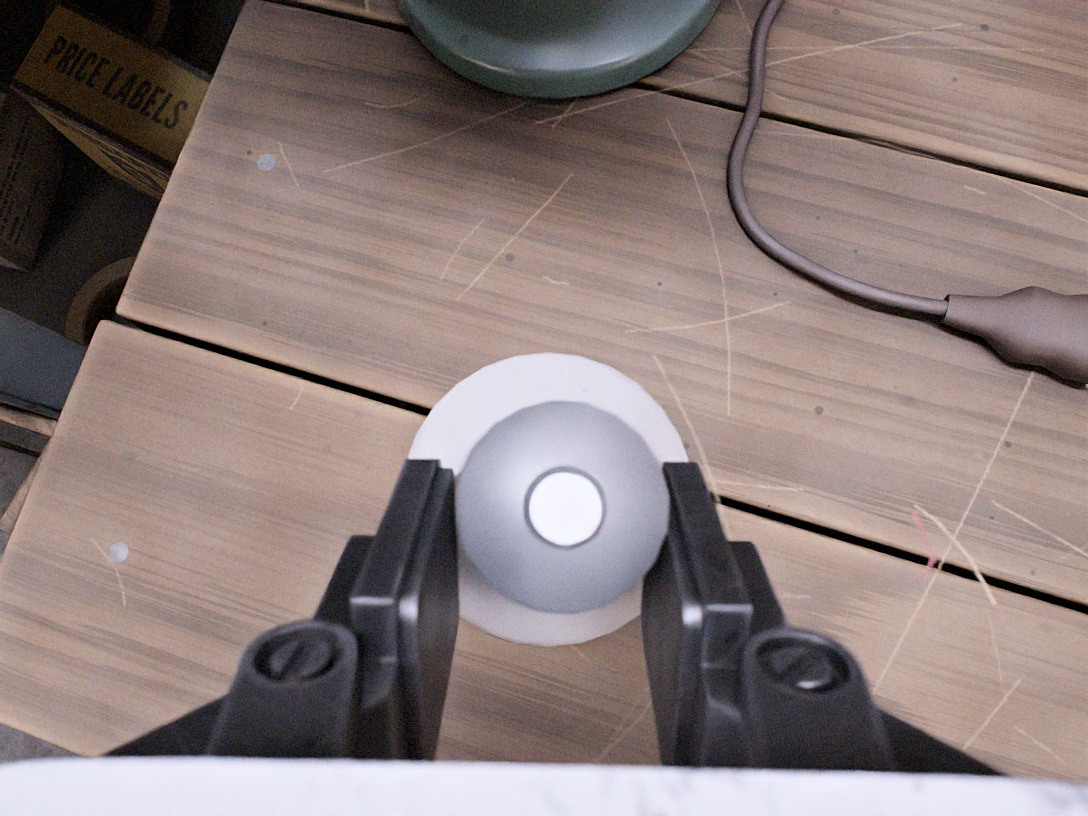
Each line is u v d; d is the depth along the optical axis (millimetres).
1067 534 249
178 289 287
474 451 101
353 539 117
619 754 246
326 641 90
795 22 289
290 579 264
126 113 509
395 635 91
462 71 288
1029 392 258
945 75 281
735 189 274
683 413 265
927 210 272
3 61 689
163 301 286
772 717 76
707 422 264
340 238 286
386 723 88
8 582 270
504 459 99
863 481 257
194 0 686
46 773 52
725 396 265
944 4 287
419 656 95
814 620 250
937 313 256
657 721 112
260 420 275
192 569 267
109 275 616
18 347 301
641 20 275
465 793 50
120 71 516
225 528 269
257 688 80
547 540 94
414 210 286
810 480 258
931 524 253
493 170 287
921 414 260
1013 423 257
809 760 71
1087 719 239
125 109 510
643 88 294
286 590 263
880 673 245
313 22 304
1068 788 51
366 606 90
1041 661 243
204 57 675
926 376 262
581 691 251
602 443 99
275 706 78
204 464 273
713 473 261
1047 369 259
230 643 261
